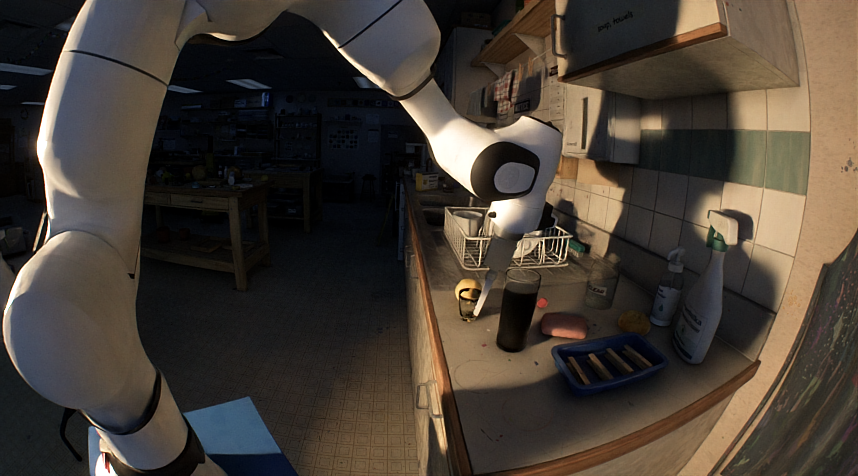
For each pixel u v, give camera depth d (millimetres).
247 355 1502
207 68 3908
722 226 347
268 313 2010
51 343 75
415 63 316
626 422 271
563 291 704
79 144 130
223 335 1638
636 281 700
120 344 126
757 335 283
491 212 499
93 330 104
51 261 106
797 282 230
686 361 348
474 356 471
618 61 435
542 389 374
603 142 773
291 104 6503
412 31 291
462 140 450
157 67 179
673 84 484
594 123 816
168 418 185
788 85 253
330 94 6526
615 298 638
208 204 2178
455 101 2107
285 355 1576
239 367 1381
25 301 71
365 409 1236
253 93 6422
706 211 494
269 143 6573
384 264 3165
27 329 65
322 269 2919
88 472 342
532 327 553
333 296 2398
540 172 446
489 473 239
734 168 416
